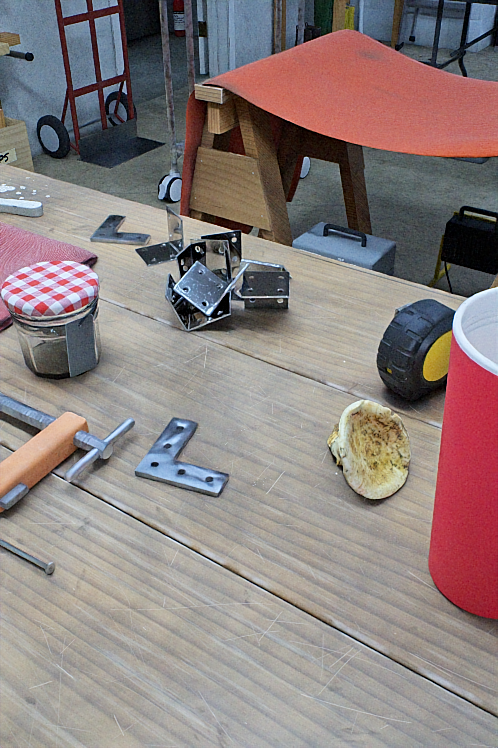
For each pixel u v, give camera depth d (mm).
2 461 505
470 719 355
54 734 351
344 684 370
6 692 369
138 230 798
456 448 350
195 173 2175
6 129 2981
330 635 393
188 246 679
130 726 354
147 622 401
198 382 576
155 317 655
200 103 2027
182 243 734
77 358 561
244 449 513
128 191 3204
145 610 407
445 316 524
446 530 384
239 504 471
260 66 2029
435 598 411
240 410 547
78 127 3430
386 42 5437
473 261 2376
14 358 604
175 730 352
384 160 3480
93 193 882
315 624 399
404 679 372
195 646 388
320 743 346
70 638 393
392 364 530
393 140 1781
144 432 528
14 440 522
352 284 699
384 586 418
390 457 486
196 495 477
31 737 350
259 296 608
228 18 4416
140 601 412
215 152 2094
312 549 440
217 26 4478
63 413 546
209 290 648
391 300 674
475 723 354
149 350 612
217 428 531
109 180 3308
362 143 1764
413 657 382
